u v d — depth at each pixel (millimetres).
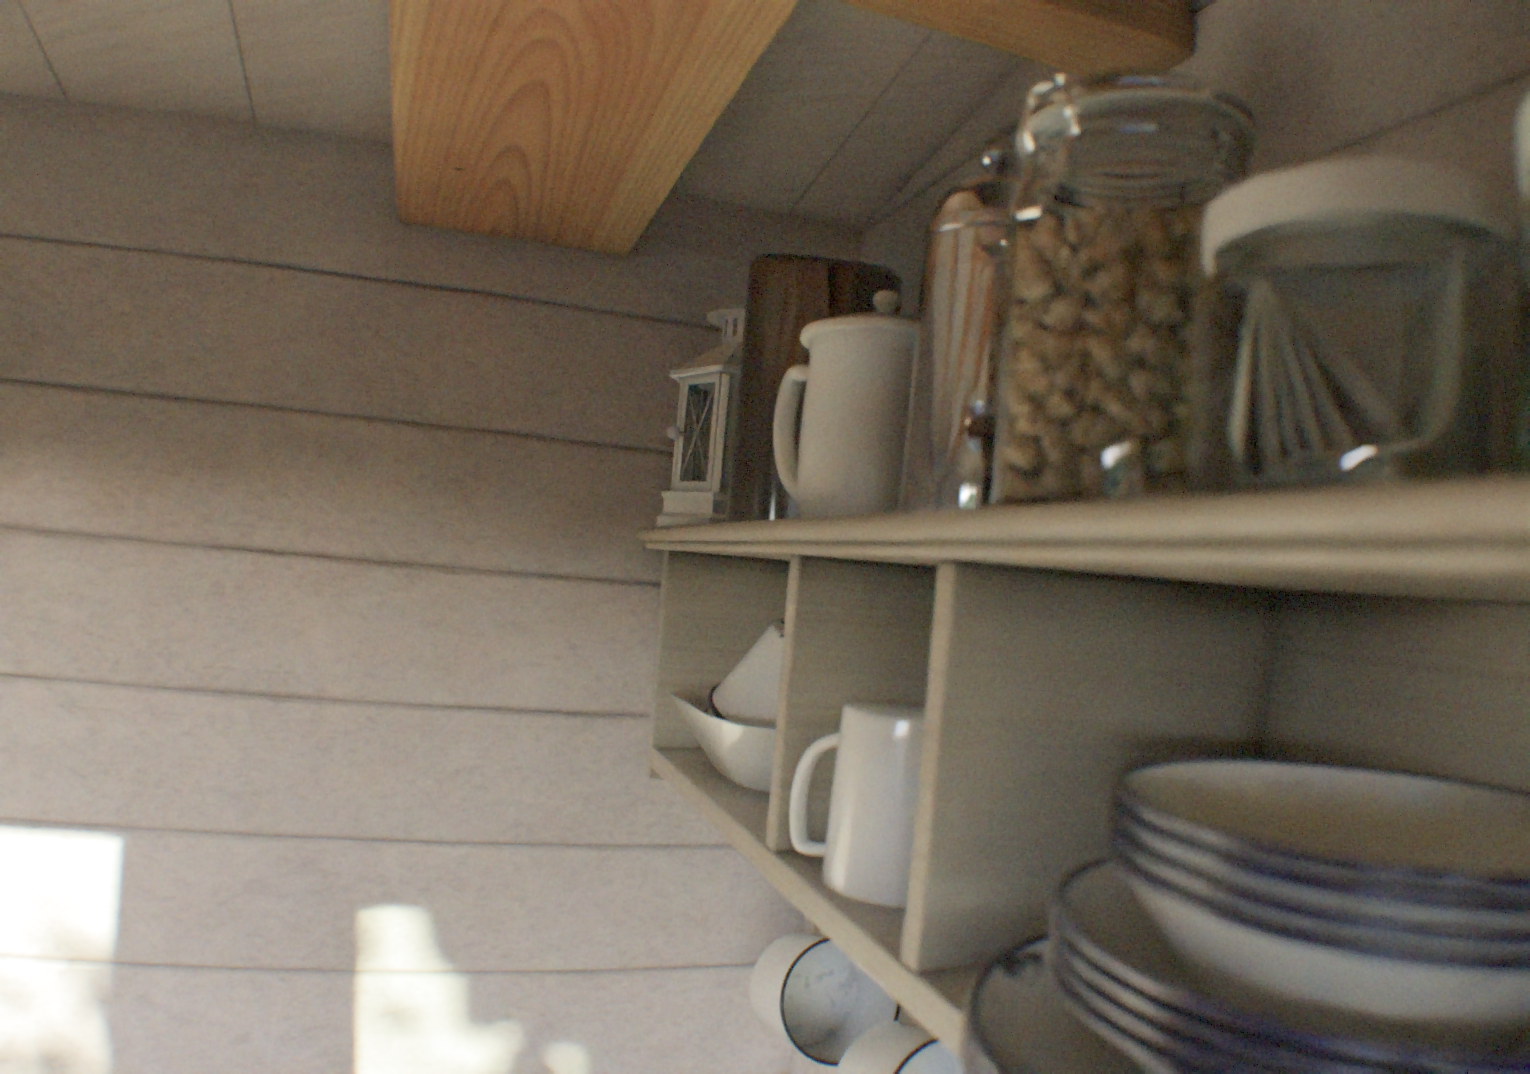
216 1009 906
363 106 901
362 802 959
